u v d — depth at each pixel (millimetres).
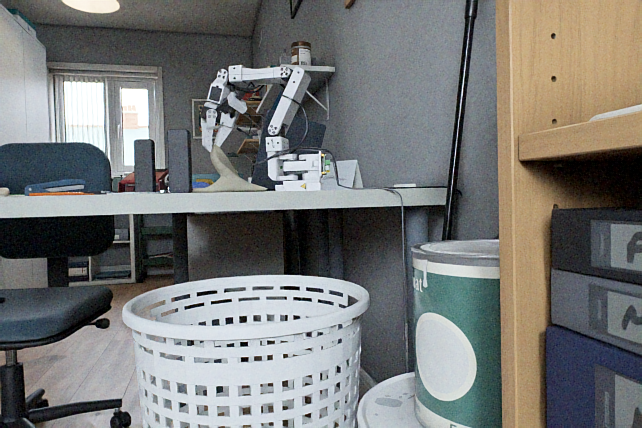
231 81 932
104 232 1528
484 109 860
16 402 1270
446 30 984
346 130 1697
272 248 2311
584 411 293
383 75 1334
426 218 963
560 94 341
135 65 4473
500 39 341
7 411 1260
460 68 849
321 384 632
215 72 4659
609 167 353
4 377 1260
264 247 2301
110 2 3042
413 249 521
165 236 4568
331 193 857
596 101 349
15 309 1166
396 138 1258
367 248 1513
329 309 897
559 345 311
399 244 1260
